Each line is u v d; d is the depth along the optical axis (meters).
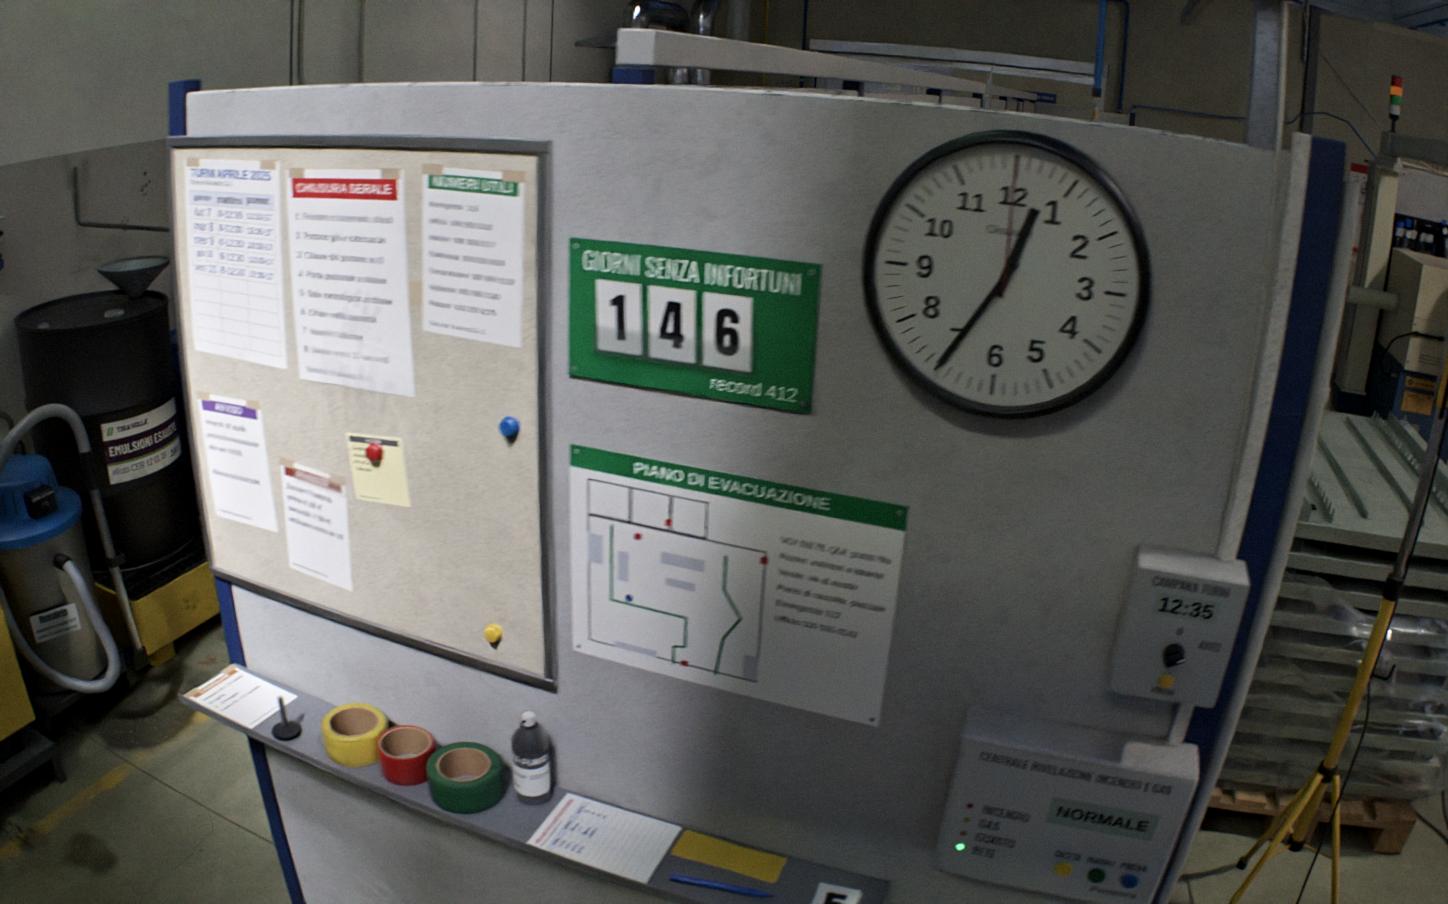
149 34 3.429
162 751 2.656
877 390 1.090
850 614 1.178
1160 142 0.908
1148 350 0.972
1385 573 2.233
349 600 1.474
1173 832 1.034
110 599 2.990
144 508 3.104
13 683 2.283
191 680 3.026
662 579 1.258
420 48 5.108
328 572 1.471
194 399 1.482
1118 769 1.037
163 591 3.049
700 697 1.297
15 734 2.384
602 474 1.244
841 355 1.093
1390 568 2.225
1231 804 2.503
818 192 1.048
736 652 1.251
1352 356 5.067
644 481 1.225
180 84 1.325
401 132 1.209
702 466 1.194
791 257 1.080
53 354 2.797
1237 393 0.949
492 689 1.430
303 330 1.347
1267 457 0.953
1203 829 2.576
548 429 1.243
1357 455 2.779
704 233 1.107
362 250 1.269
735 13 1.398
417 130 1.200
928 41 7.970
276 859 2.322
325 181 1.260
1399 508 2.380
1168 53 7.293
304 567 1.489
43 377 2.825
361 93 1.215
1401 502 2.417
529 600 1.338
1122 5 7.309
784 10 8.312
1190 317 0.946
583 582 1.304
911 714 1.193
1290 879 2.331
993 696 1.146
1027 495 1.063
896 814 1.244
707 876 1.278
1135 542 1.033
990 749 1.086
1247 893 2.302
